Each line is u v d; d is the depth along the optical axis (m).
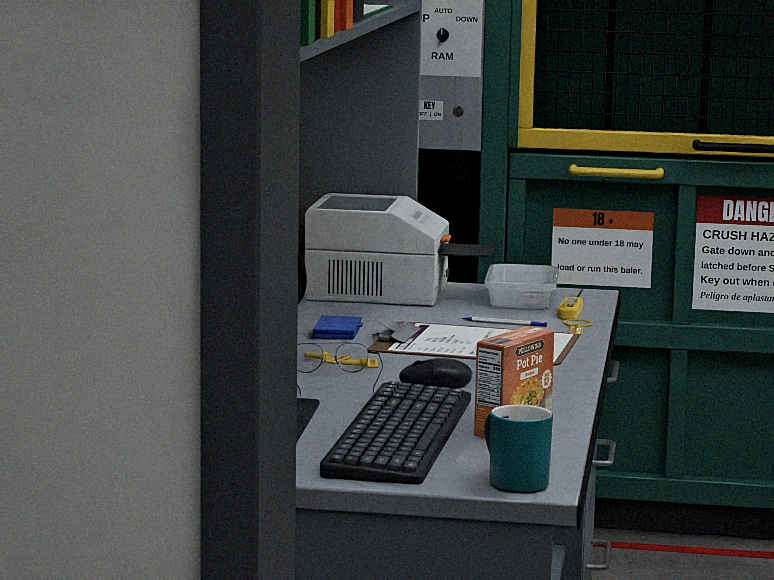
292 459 1.245
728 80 5.800
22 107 1.130
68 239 1.141
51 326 1.153
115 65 1.116
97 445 1.164
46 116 1.129
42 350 1.157
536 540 2.484
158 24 1.108
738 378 5.178
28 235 1.144
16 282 1.151
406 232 3.569
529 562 2.491
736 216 5.095
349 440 2.629
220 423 1.141
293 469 1.250
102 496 1.169
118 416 1.158
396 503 2.492
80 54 1.118
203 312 1.129
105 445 1.163
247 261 1.119
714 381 5.189
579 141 5.079
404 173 3.762
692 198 5.059
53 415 1.164
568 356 3.231
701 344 5.126
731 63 5.789
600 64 5.847
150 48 1.111
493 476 2.512
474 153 6.099
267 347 1.152
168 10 1.105
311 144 3.778
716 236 5.113
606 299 3.684
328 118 3.763
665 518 5.305
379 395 2.870
